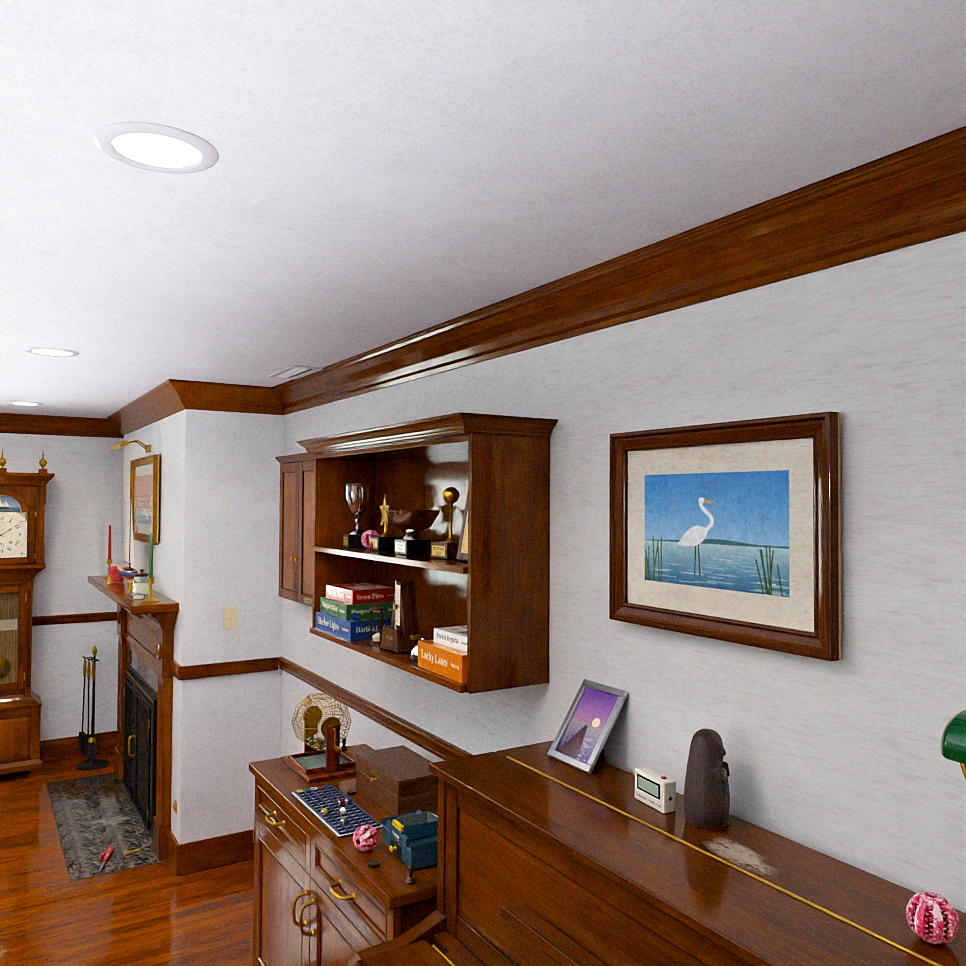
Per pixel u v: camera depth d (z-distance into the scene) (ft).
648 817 5.543
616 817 5.540
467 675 7.137
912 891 4.506
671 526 6.150
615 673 6.776
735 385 5.753
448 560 7.947
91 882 12.869
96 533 19.408
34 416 18.479
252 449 13.869
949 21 3.227
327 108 3.974
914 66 3.560
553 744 6.861
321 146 4.400
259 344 9.996
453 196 5.109
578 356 7.262
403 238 5.932
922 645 4.590
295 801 8.722
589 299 6.883
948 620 4.470
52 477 17.941
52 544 18.913
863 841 4.874
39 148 4.447
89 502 19.337
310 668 12.887
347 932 7.491
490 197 5.122
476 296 7.595
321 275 6.919
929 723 4.549
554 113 4.010
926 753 4.561
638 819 5.483
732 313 5.786
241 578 13.740
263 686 13.912
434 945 6.298
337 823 8.058
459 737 8.923
